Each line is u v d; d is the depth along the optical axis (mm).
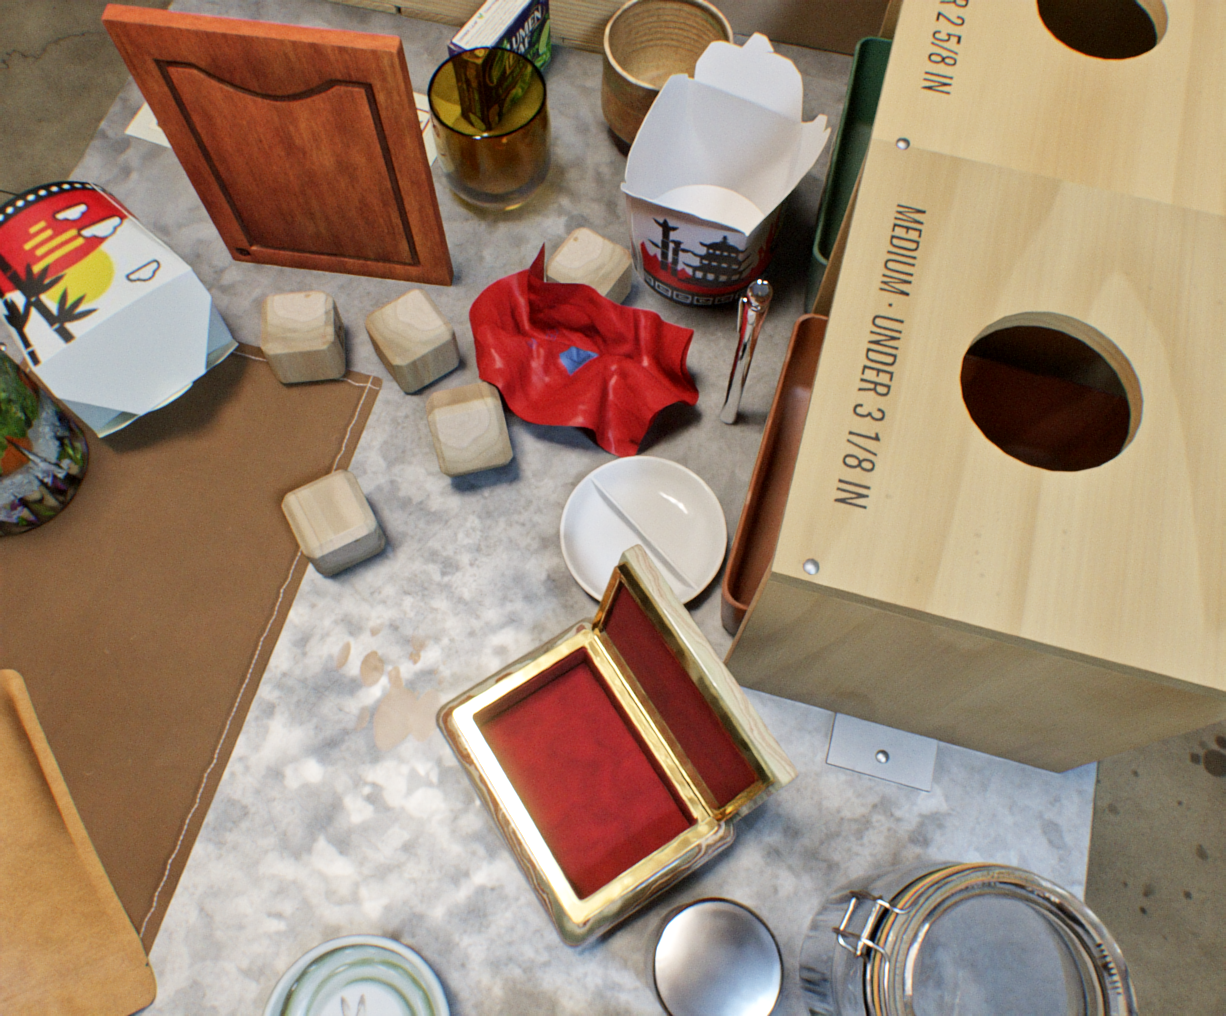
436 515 641
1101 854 1393
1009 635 410
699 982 457
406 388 662
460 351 685
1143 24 644
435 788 580
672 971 459
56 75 1875
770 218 623
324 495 596
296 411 666
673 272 668
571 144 749
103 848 566
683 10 707
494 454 617
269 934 551
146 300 597
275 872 563
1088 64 518
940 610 412
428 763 585
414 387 662
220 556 629
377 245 669
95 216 610
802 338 627
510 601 621
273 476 649
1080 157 496
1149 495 431
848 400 446
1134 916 1365
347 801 577
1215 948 1351
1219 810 1417
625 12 696
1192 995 1330
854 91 727
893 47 521
